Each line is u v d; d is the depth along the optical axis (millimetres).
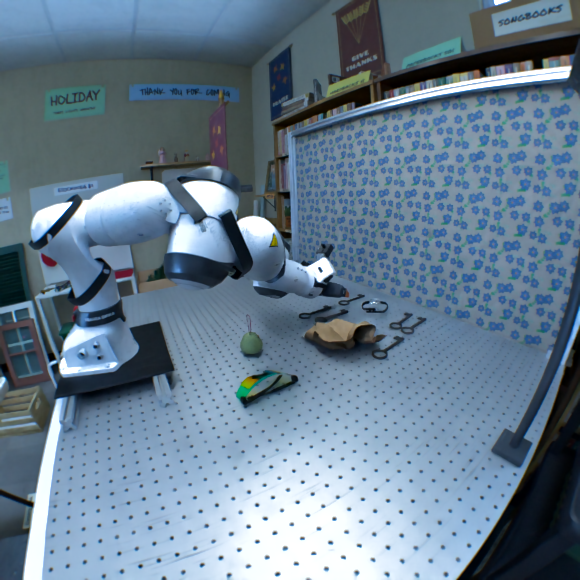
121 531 227
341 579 190
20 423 1106
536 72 378
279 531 256
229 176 434
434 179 767
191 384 561
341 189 1155
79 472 300
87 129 1732
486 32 511
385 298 1011
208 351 697
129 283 2297
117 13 1077
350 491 310
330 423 447
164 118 2072
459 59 624
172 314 935
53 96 1463
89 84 1603
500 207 602
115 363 546
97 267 507
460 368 553
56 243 417
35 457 1001
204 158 2386
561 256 476
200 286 422
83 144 1754
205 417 465
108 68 1640
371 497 295
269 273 546
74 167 1768
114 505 262
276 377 589
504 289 636
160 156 2105
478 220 671
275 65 1952
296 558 220
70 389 450
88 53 1409
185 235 395
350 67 1329
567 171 416
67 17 933
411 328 756
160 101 1999
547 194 477
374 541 231
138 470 331
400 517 258
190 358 663
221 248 424
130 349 593
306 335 710
